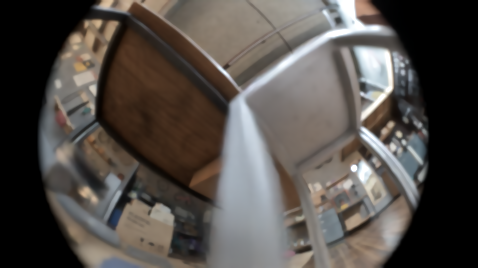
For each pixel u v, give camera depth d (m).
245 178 0.082
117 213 1.643
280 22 1.945
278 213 0.073
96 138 2.880
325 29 1.720
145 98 0.430
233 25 2.131
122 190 1.990
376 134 1.771
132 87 0.388
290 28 2.016
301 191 0.354
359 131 0.271
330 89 0.246
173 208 4.768
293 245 1.861
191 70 0.333
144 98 0.429
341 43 0.124
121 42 0.233
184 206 5.341
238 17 1.963
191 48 0.320
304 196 0.332
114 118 0.483
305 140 0.362
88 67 0.791
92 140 2.531
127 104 0.438
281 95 0.277
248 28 2.176
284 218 2.812
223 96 0.427
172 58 0.300
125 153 4.115
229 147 0.135
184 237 4.104
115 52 0.254
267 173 0.103
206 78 0.392
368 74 1.673
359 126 0.268
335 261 0.339
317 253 0.159
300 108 0.294
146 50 0.296
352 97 0.221
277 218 0.068
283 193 0.663
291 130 0.340
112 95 0.392
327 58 0.194
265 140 0.320
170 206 4.360
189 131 0.542
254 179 0.077
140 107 0.456
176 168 0.723
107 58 0.232
